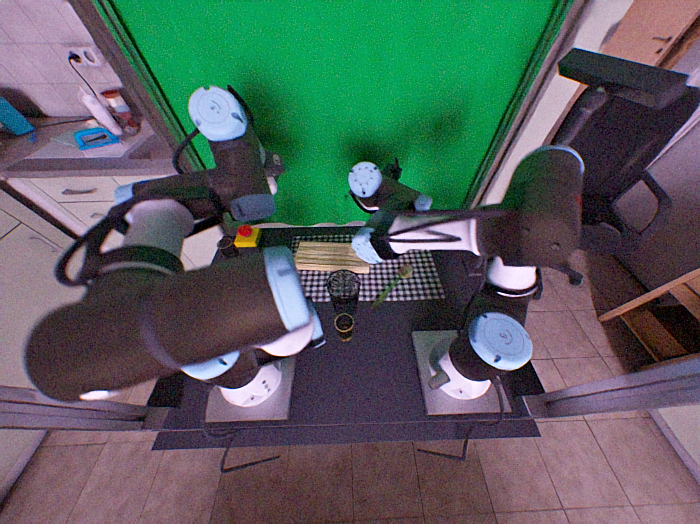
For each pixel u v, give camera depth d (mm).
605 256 1819
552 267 1664
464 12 430
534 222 217
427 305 637
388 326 600
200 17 430
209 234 1292
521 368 536
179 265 229
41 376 137
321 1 412
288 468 1048
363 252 379
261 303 166
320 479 1026
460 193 754
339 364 542
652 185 1247
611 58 328
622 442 1105
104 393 157
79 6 377
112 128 1110
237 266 174
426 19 436
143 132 1166
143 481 1024
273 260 177
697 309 1067
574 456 1074
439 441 1107
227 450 431
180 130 560
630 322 1359
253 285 166
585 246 1239
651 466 1052
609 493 998
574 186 241
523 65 494
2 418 268
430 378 467
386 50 468
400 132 601
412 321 608
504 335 360
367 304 639
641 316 1302
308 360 548
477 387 443
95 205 1110
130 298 157
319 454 1079
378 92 525
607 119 1210
